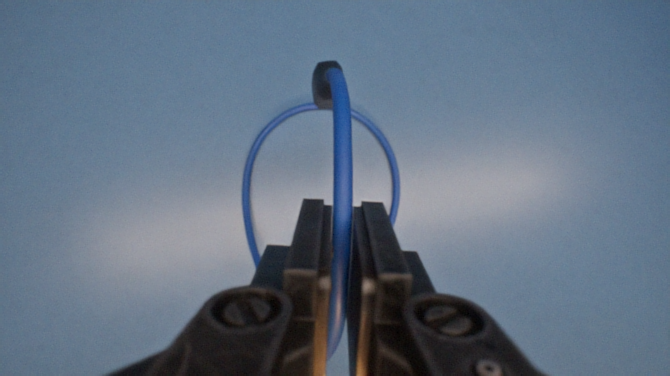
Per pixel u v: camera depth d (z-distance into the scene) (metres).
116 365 0.225
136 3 0.269
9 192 0.238
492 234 0.261
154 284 0.236
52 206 0.239
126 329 0.230
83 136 0.249
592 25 0.301
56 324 0.227
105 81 0.257
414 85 0.277
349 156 0.092
